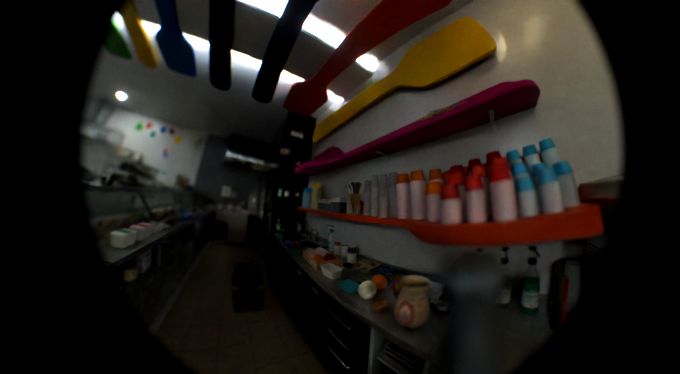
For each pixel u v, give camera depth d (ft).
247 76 5.776
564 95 1.053
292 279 3.726
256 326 2.553
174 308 1.645
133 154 5.401
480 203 1.404
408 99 4.154
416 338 0.932
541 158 1.319
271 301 4.106
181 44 2.876
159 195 6.656
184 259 3.323
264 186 12.980
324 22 4.037
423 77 3.500
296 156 8.875
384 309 1.571
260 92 6.310
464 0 2.609
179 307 1.795
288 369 1.407
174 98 5.961
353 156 4.596
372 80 5.832
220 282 4.135
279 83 6.528
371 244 3.912
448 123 2.501
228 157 11.233
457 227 1.453
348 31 4.413
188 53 3.340
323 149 7.800
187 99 6.380
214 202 10.522
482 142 2.347
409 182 3.099
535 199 0.934
